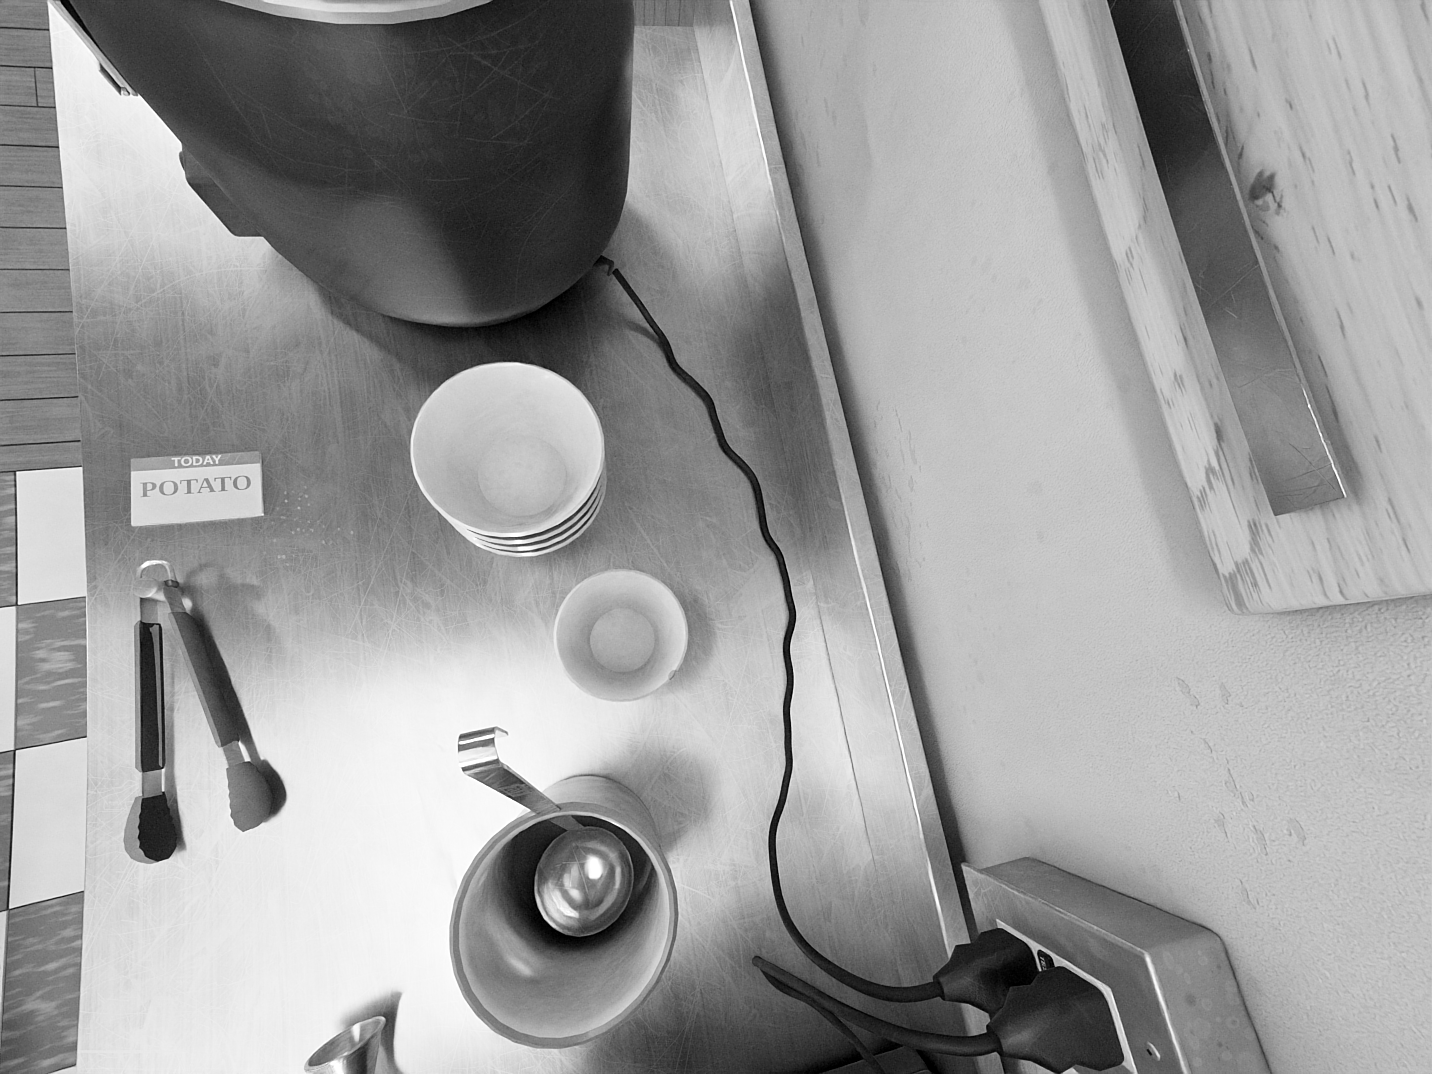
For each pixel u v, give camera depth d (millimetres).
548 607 527
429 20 304
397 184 357
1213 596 229
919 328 388
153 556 486
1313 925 218
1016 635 343
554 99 364
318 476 518
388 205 369
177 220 541
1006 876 338
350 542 511
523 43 333
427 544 521
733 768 525
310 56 304
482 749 205
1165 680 254
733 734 530
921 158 360
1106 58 221
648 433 572
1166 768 261
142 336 518
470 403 445
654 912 397
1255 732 223
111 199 536
